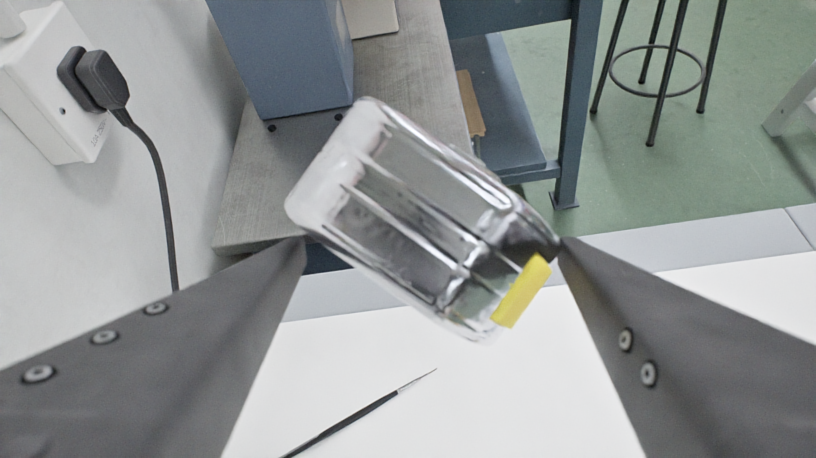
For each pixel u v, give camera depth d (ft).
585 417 1.203
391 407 1.290
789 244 1.408
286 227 1.836
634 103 5.886
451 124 2.058
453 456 1.193
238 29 1.938
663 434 0.237
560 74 6.443
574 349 1.312
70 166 1.336
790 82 5.709
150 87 1.781
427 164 0.342
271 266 0.368
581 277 0.364
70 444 0.191
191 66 2.121
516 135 4.950
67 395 0.218
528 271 0.369
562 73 6.450
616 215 4.913
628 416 0.280
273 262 0.376
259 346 0.322
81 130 1.232
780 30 6.323
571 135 4.395
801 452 0.180
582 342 1.321
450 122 2.067
